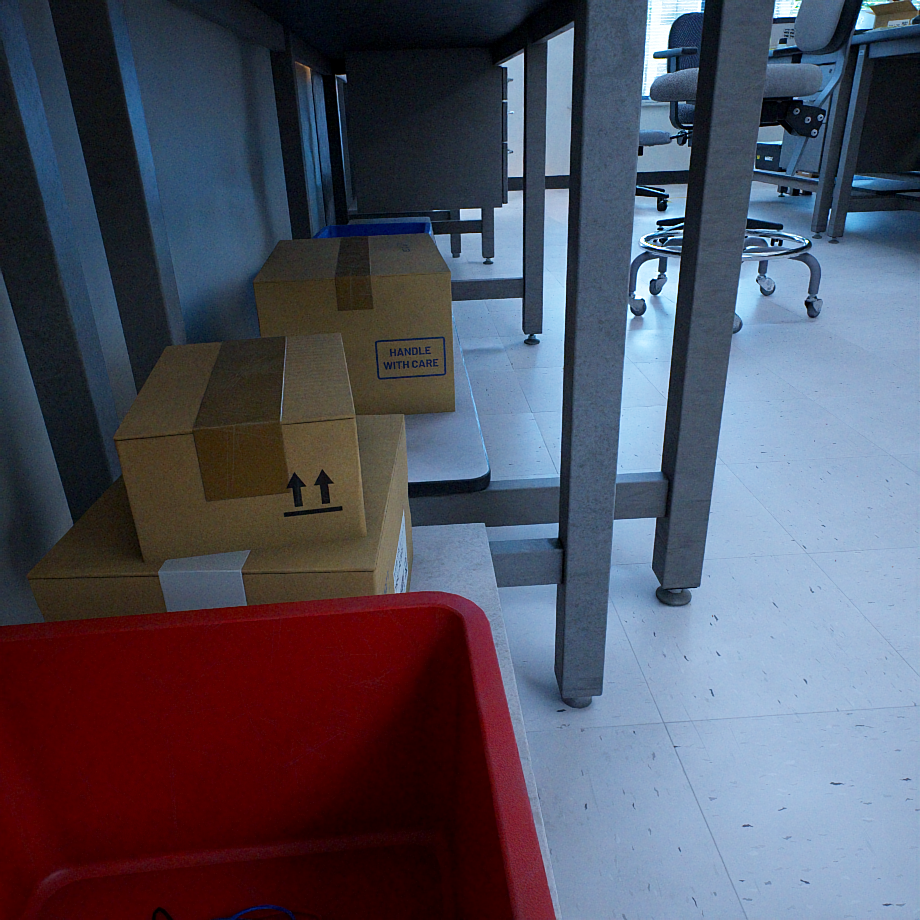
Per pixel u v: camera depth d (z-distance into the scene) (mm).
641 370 1858
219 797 405
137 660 372
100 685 375
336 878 402
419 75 2523
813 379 1758
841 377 1764
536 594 1015
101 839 407
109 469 663
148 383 485
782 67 1890
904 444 1414
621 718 805
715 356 835
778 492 1258
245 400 448
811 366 1844
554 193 5764
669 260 3150
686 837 673
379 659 384
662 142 4417
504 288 2029
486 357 1997
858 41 3014
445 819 415
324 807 414
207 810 407
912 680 844
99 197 729
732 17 697
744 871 642
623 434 1500
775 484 1284
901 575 1029
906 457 1363
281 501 438
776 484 1284
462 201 2700
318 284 992
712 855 656
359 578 430
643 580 1037
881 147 3414
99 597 437
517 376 1847
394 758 407
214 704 385
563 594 757
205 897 395
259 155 1858
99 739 385
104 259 890
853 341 2021
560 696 838
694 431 872
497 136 2616
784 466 1346
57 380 626
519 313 2416
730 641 914
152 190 754
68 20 667
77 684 373
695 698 829
